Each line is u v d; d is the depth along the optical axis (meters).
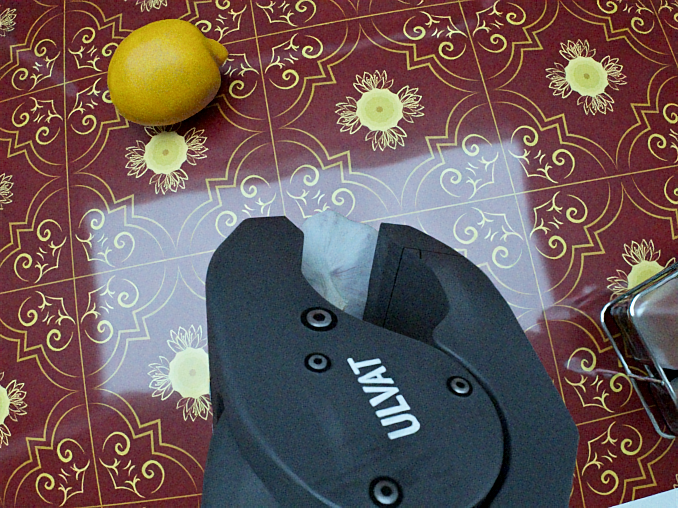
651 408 0.304
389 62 0.354
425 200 0.335
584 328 0.315
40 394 0.326
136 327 0.330
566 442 0.073
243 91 0.356
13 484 0.316
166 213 0.343
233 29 0.366
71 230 0.345
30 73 0.370
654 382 0.274
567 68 0.347
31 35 0.377
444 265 0.124
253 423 0.069
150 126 0.355
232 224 0.339
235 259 0.113
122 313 0.332
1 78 0.371
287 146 0.347
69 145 0.356
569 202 0.330
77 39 0.373
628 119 0.338
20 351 0.331
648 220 0.325
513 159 0.337
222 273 0.106
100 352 0.329
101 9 0.376
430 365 0.086
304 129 0.348
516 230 0.328
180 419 0.318
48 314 0.335
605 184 0.331
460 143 0.341
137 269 0.337
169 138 0.353
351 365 0.083
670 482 0.295
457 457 0.068
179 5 0.372
